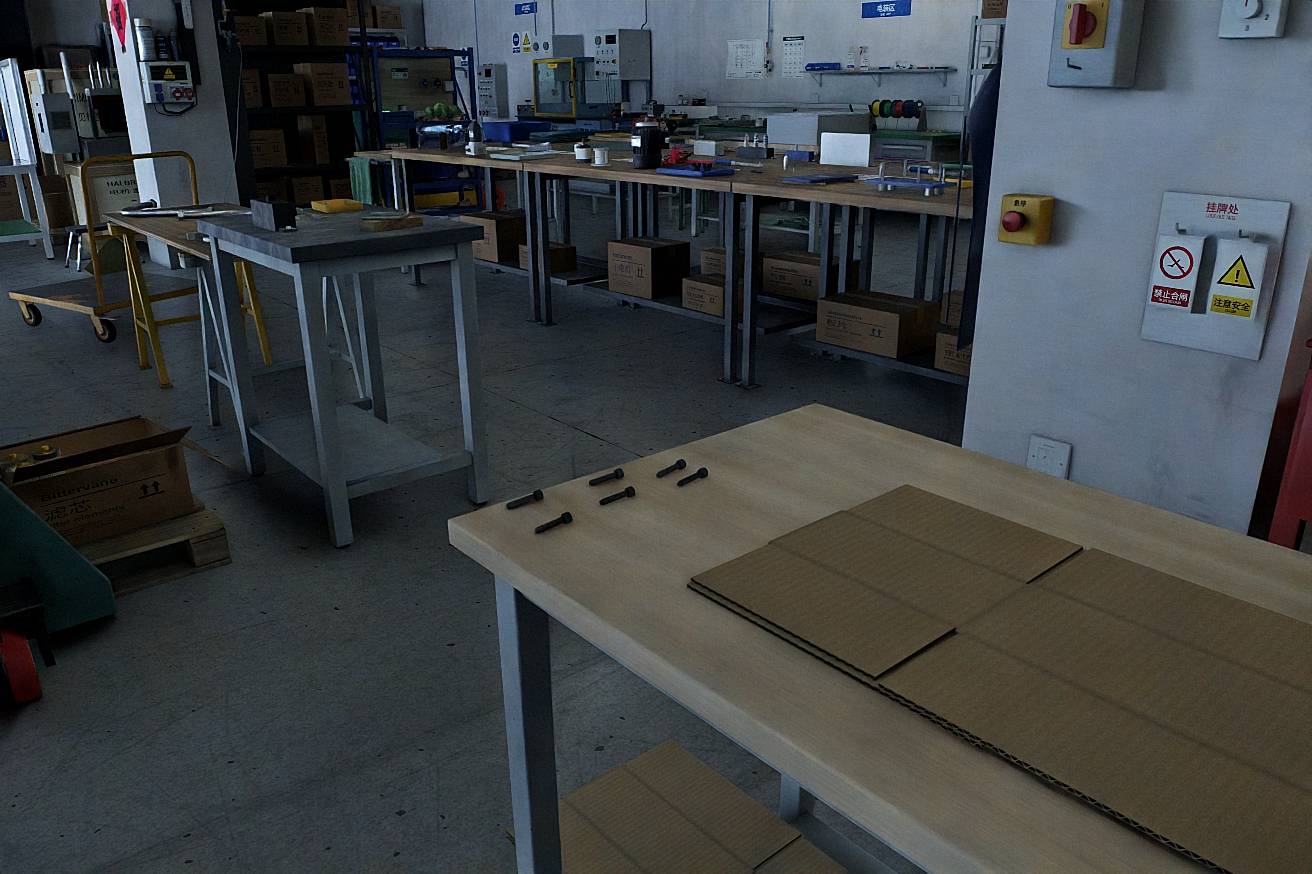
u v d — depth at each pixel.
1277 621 0.657
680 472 0.945
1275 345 1.545
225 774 1.780
